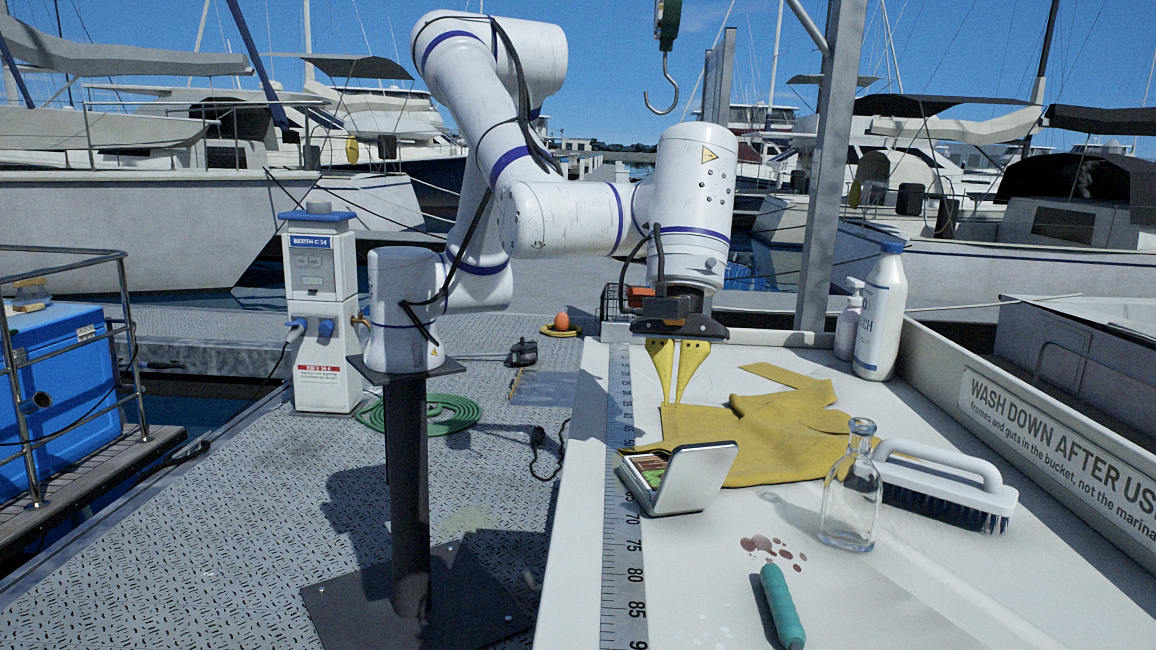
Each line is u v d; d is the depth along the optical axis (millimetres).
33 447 2295
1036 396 864
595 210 848
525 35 1244
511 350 3978
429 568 1850
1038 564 684
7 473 2346
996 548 710
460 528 2304
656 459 822
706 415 1031
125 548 2115
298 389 3169
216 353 4221
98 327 2727
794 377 1230
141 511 2325
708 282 777
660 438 949
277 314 5002
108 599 1888
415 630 1793
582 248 863
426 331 1626
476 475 2681
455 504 2458
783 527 733
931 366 1145
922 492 754
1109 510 727
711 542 698
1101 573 673
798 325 1658
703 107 3968
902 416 1071
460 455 2848
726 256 800
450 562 2092
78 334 2621
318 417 3176
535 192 821
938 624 588
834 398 1108
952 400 1071
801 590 627
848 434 931
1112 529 725
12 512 2286
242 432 2980
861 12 1461
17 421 2238
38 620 1789
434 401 3408
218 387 4333
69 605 1851
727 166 795
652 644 549
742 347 1423
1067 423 803
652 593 613
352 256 3145
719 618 584
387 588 1957
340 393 3167
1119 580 663
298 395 3177
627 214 866
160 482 2523
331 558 2108
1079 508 776
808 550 691
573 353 4352
